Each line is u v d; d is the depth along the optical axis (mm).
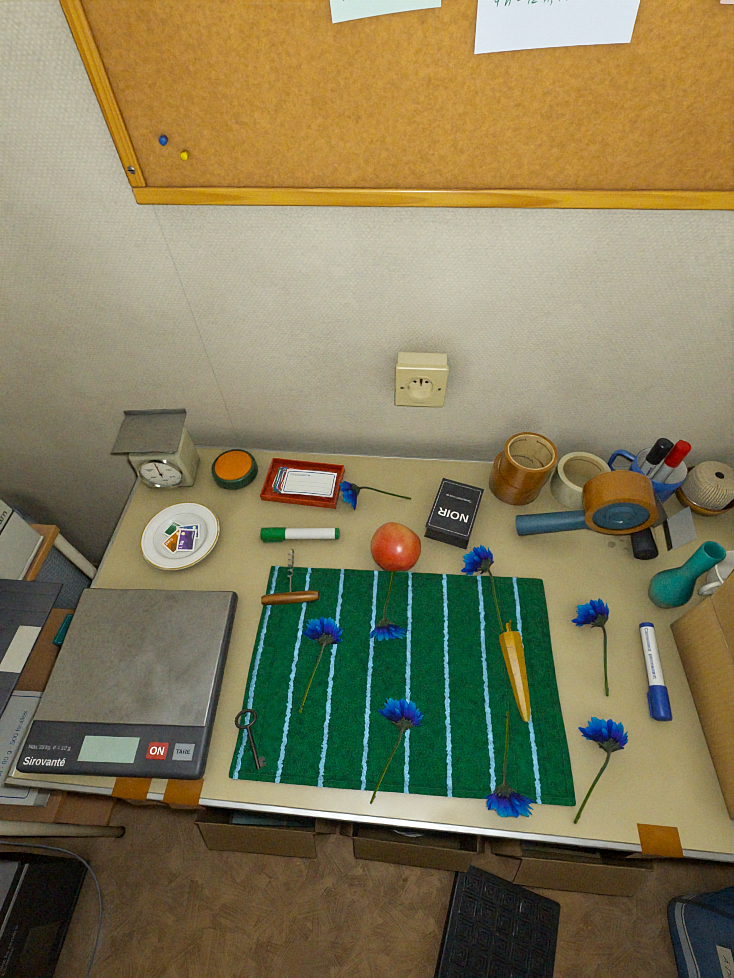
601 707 692
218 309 759
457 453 985
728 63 466
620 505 722
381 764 656
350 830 1022
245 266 696
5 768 1028
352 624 768
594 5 441
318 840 1237
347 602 790
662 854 595
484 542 848
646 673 716
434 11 455
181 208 638
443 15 457
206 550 838
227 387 893
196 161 577
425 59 484
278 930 1141
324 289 715
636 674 715
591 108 503
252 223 646
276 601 778
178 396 923
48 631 1244
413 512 888
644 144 524
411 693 707
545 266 658
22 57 523
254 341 803
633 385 806
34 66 529
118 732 667
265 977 1096
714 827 609
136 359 857
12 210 660
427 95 507
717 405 825
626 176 550
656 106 497
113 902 1180
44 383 927
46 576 1317
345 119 530
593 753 659
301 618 777
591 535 849
